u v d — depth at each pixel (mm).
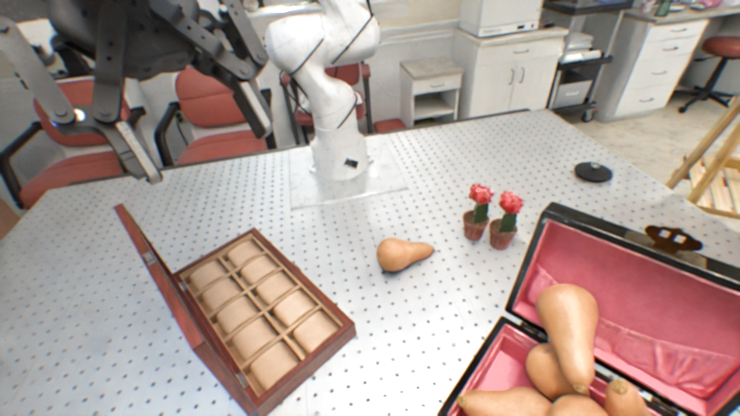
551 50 2306
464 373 441
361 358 540
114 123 198
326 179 922
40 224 876
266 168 1008
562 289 409
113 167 1919
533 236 432
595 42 2679
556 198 806
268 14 2185
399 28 2404
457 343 547
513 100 2488
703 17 2244
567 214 404
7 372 566
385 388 502
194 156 1923
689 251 352
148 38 209
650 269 381
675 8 2316
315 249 738
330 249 731
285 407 492
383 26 2401
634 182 831
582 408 355
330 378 519
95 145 2211
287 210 846
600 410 356
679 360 387
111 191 973
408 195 857
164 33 214
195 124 2190
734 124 2600
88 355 579
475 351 535
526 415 395
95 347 590
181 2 222
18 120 2308
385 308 608
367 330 577
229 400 505
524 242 706
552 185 845
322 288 652
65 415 506
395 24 2409
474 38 2230
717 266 334
